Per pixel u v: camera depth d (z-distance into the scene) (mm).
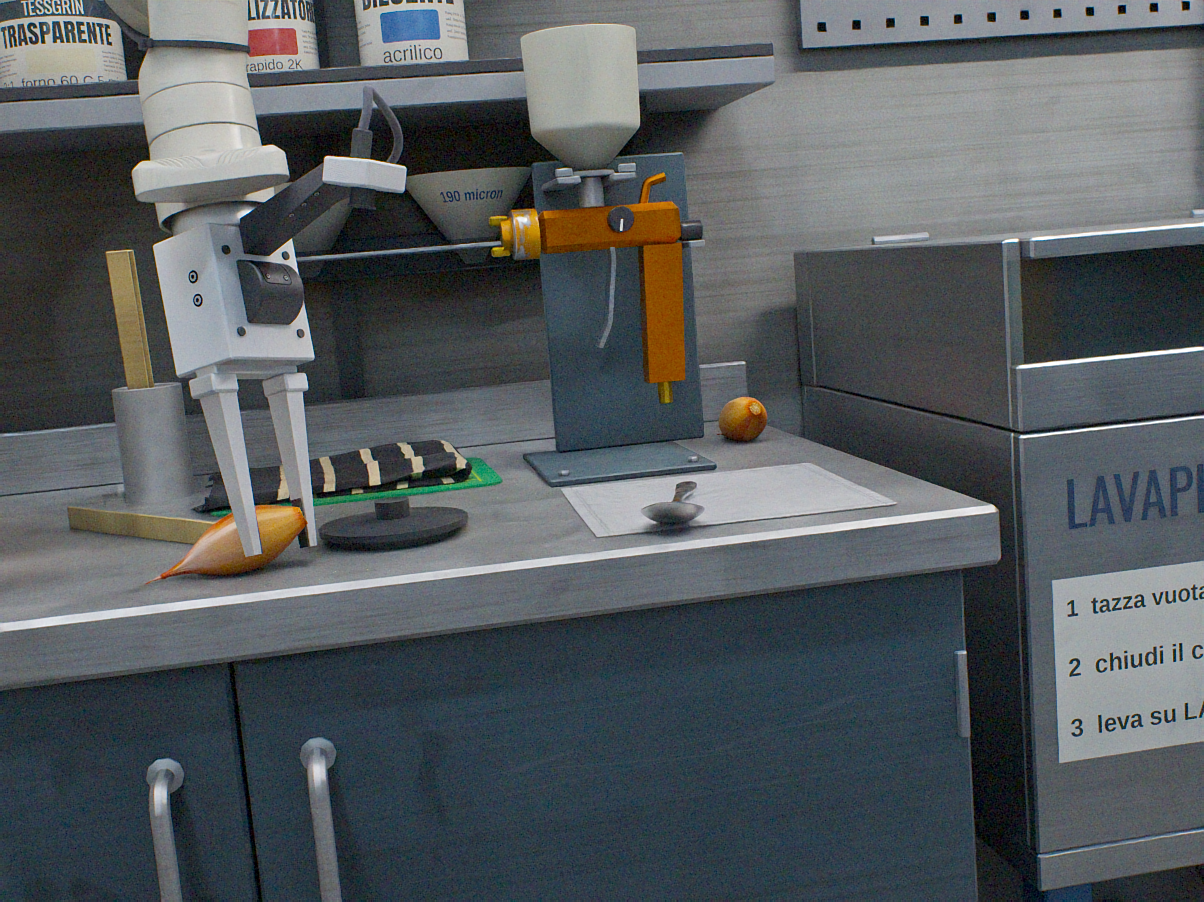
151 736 863
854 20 1492
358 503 1142
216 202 872
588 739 913
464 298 1454
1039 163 1548
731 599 919
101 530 1099
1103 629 1042
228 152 842
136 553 1003
